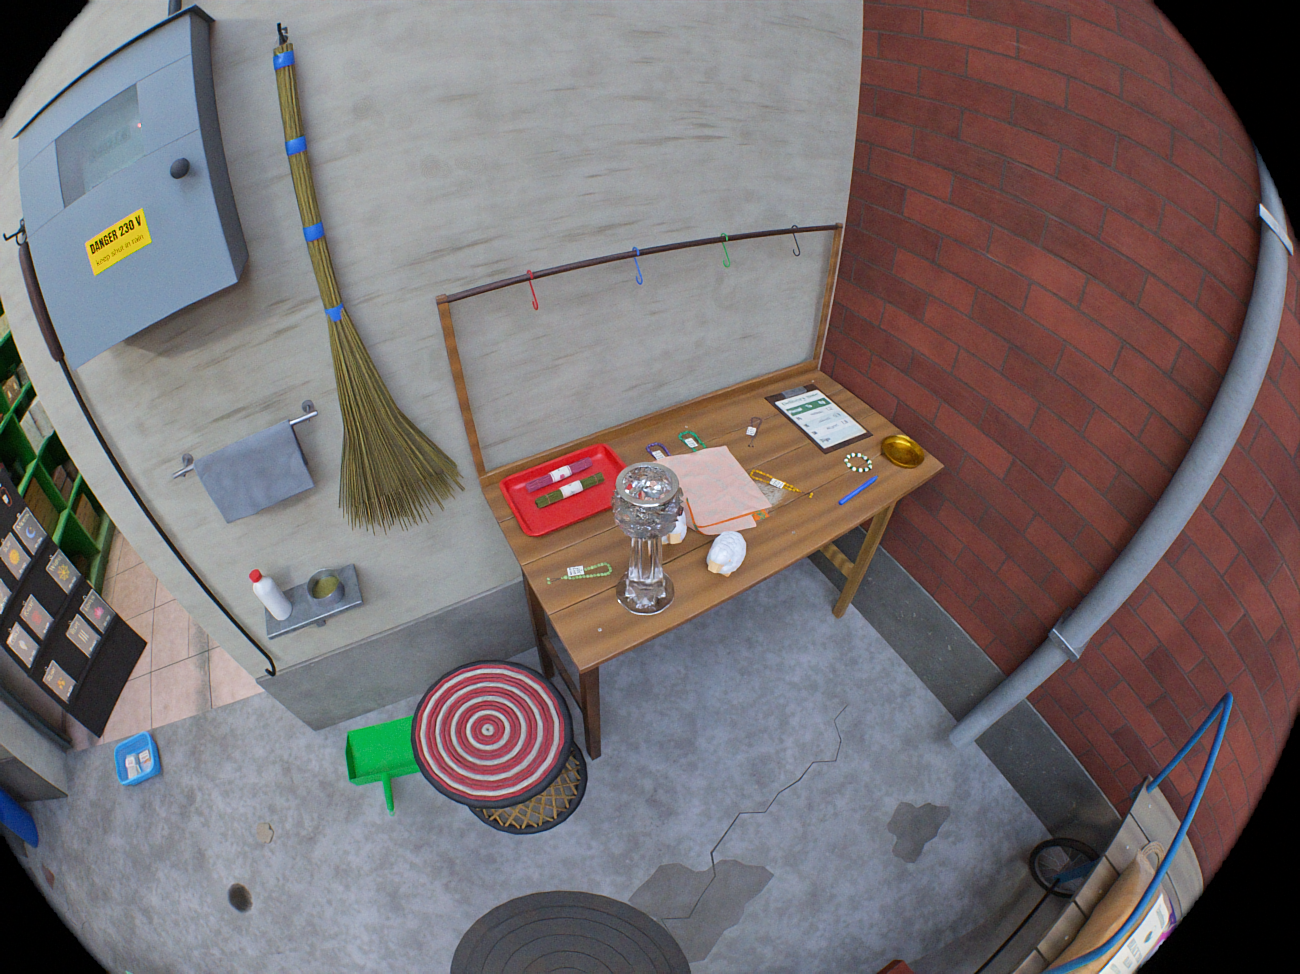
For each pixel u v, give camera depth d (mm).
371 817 1150
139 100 284
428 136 638
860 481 1060
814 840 1105
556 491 1026
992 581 1096
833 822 1136
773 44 754
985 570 1111
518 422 1065
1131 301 573
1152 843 424
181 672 1404
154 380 609
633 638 819
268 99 471
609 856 1114
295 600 980
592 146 772
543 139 727
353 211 655
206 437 721
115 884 676
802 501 1023
